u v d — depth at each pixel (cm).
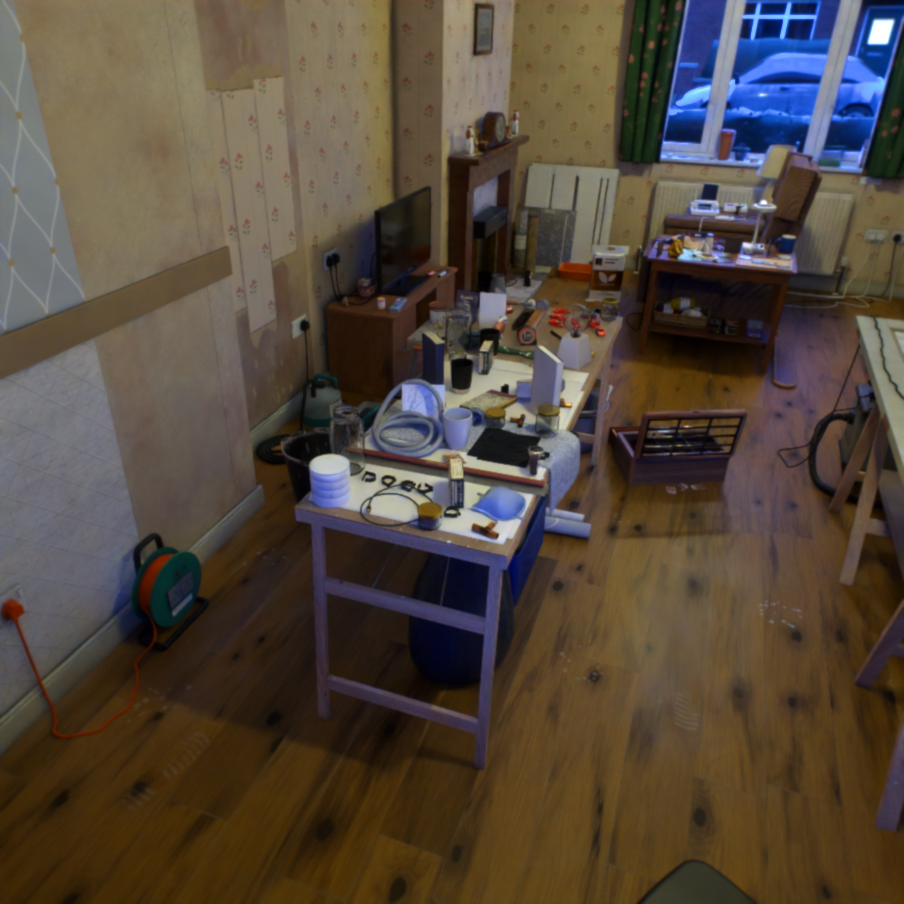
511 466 212.0
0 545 202.7
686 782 210.8
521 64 605.7
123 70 213.0
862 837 198.7
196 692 234.8
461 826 197.8
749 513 327.3
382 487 201.1
